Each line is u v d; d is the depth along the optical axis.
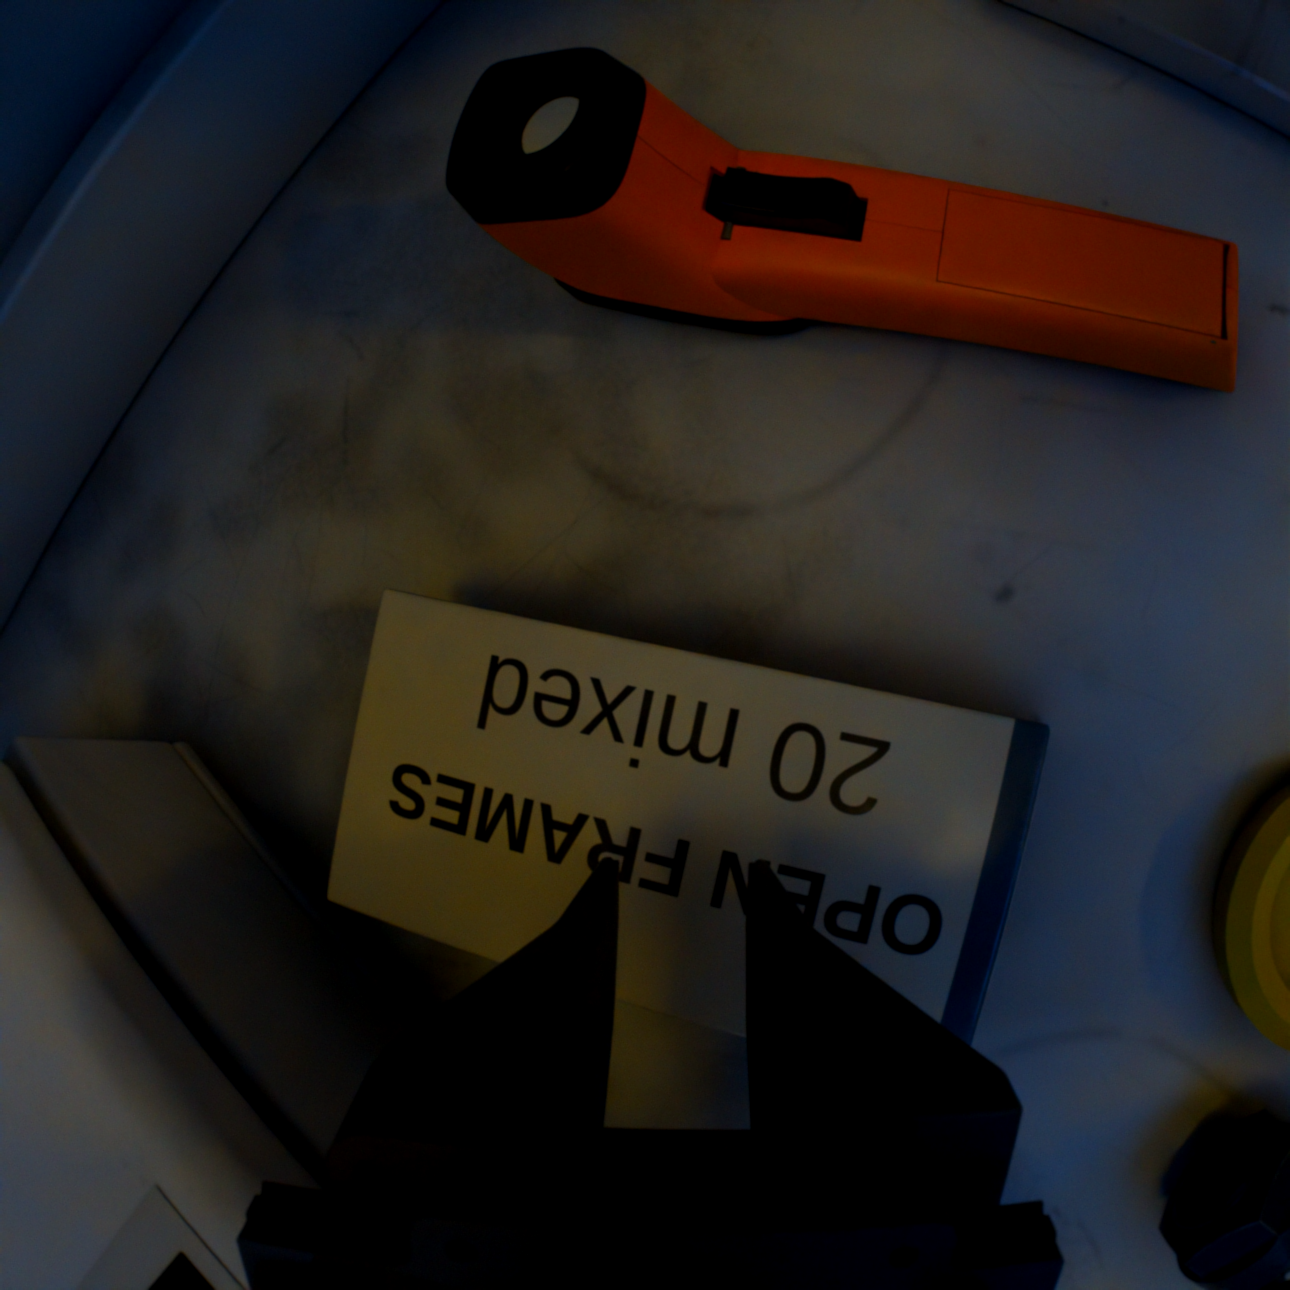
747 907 0.176
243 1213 0.161
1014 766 0.187
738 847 0.202
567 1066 0.119
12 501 0.296
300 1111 0.192
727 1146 0.097
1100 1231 0.205
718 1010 0.200
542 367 0.269
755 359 0.252
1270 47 0.197
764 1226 0.084
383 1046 0.232
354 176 0.296
